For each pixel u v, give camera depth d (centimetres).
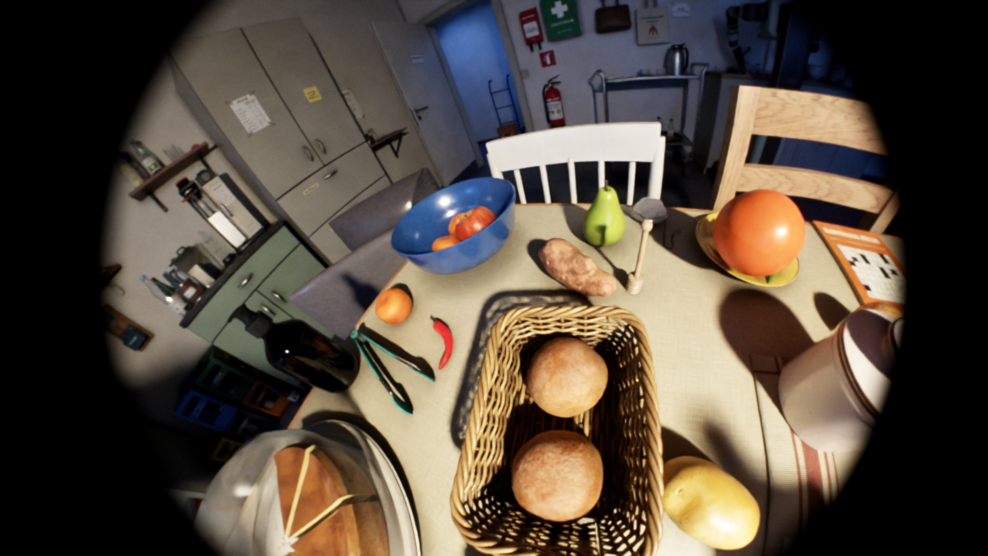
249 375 90.4
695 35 101.6
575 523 11.5
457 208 46.3
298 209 106.3
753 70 95.5
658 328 22.1
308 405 27.1
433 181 90.3
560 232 38.7
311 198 112.3
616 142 37.3
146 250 51.0
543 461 13.1
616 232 29.1
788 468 8.1
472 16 238.7
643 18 107.9
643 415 13.2
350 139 126.8
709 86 115.5
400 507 15.2
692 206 132.2
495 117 371.6
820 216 83.6
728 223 16.8
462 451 13.9
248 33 51.8
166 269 61.6
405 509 14.8
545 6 123.4
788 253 12.5
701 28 95.3
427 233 44.1
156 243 55.7
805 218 88.5
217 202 71.8
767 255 13.8
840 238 16.7
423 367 27.6
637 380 15.7
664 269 27.0
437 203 44.6
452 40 277.1
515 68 184.7
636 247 31.2
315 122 102.7
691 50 111.8
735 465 10.6
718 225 18.5
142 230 48.2
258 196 104.5
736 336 17.8
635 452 12.5
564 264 26.2
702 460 10.4
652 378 13.6
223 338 72.4
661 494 8.6
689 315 21.6
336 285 65.8
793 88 56.0
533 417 19.4
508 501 14.6
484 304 32.4
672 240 29.8
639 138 34.6
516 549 8.6
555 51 160.3
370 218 108.8
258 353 89.1
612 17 114.1
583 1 117.2
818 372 8.4
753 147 93.3
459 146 253.9
